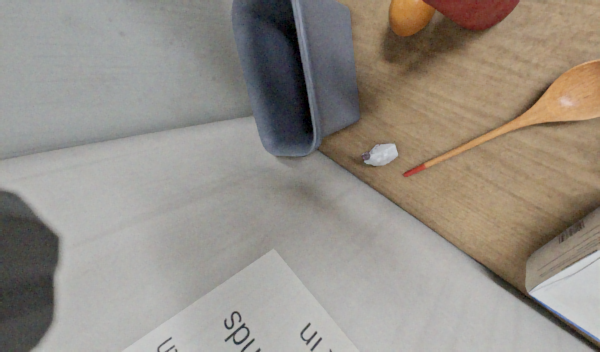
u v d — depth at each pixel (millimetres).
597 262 156
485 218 257
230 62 405
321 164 405
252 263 226
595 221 176
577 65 167
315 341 182
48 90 264
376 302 219
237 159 367
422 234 310
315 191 340
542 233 222
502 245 254
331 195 339
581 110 169
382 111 305
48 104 271
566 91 173
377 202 348
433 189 292
